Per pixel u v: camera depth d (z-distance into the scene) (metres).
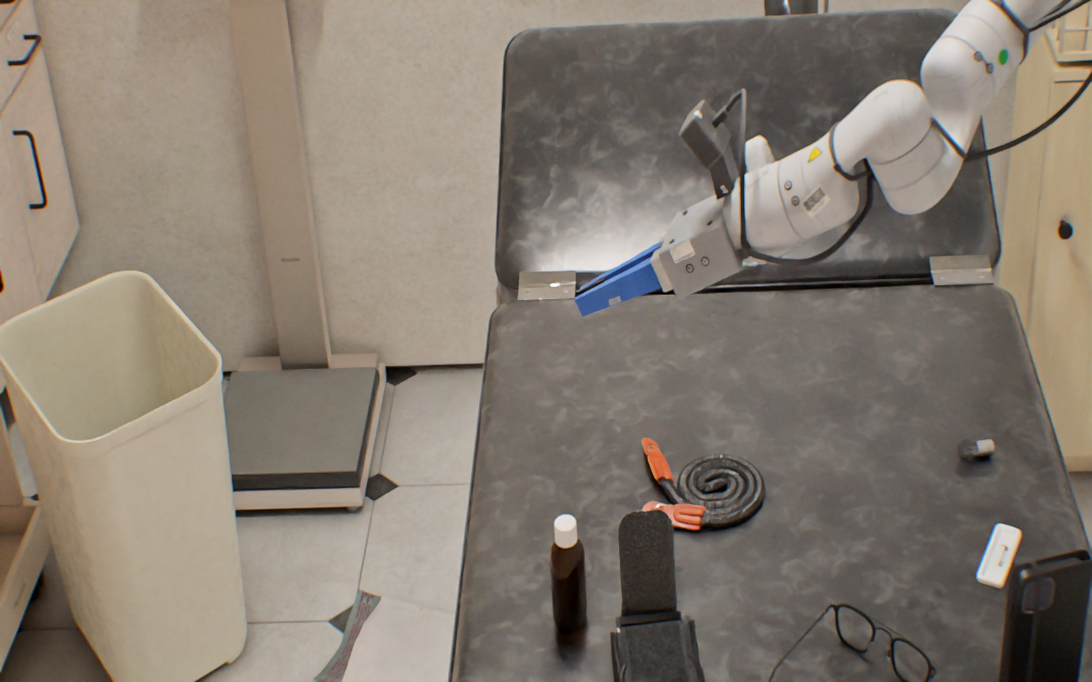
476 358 3.534
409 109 3.274
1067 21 2.851
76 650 2.996
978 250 2.368
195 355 2.807
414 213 3.380
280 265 3.335
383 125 3.293
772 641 1.824
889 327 2.252
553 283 2.387
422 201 3.366
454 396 3.486
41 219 3.214
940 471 2.020
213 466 2.740
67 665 2.969
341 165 3.338
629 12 3.160
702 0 3.143
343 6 3.182
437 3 3.170
